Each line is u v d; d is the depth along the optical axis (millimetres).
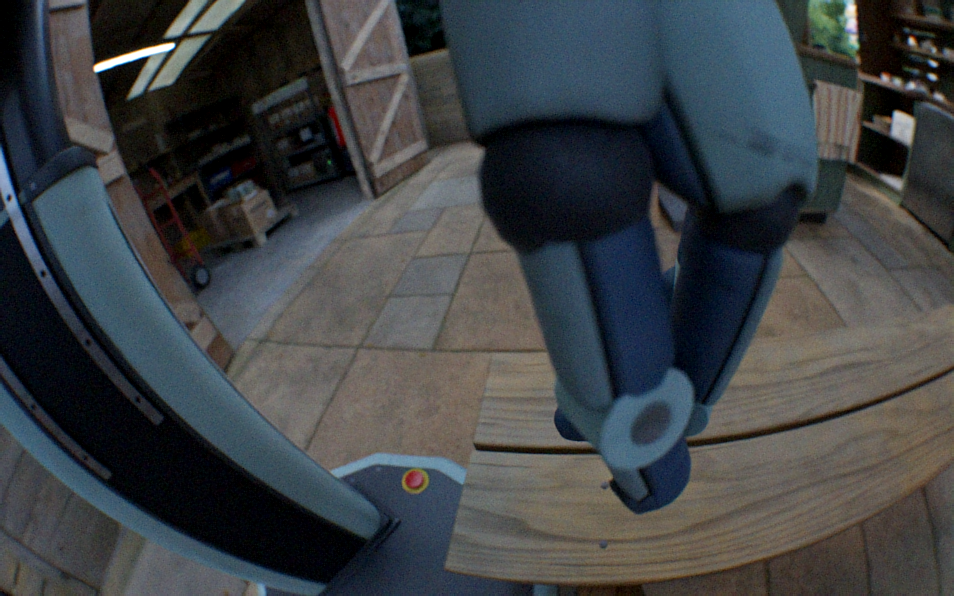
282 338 1292
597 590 210
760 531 179
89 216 109
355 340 1197
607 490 265
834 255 998
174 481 168
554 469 296
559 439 323
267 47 2953
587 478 280
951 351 162
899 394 199
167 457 166
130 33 1106
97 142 523
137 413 146
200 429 195
